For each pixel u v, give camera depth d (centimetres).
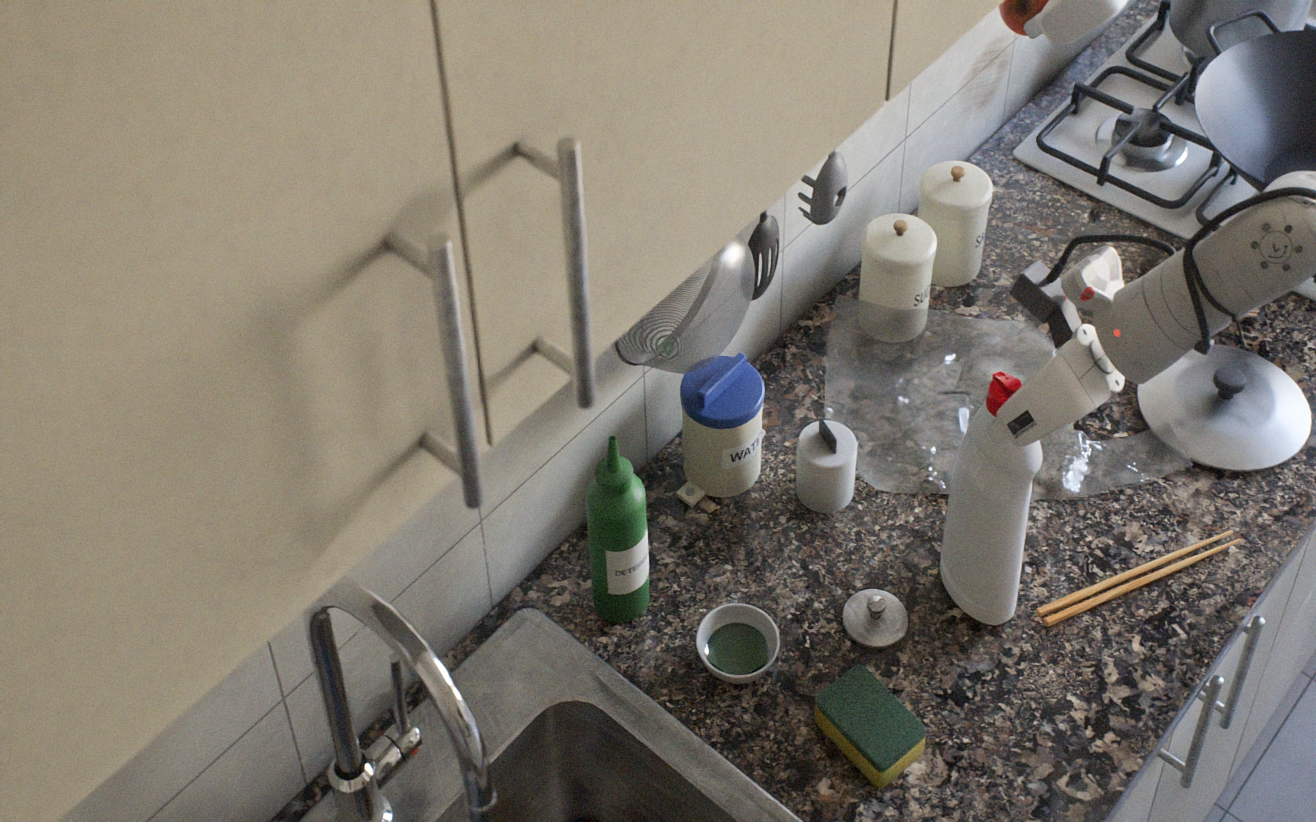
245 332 75.3
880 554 170.8
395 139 77.9
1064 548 170.8
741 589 168.1
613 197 94.4
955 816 150.0
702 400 169.2
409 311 84.0
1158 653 161.7
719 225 105.3
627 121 92.4
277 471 81.1
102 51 63.3
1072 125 218.7
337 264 78.3
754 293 170.7
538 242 90.4
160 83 66.0
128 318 69.7
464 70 79.7
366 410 84.6
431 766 154.7
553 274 92.8
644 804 161.4
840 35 107.6
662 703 158.9
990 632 163.7
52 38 61.5
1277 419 179.8
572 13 84.5
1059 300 143.8
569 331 96.5
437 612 159.4
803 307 195.8
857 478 178.0
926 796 151.5
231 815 147.0
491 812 126.3
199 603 80.7
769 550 171.5
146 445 73.5
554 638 164.1
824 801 151.3
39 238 64.6
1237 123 203.5
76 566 73.3
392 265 81.4
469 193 83.9
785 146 107.9
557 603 167.5
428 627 159.2
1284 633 220.2
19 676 73.5
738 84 100.1
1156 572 167.3
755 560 170.6
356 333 81.4
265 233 73.7
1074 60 229.7
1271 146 205.1
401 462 88.8
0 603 70.9
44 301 66.0
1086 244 203.3
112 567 75.1
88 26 62.4
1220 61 203.8
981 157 215.7
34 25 60.7
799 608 166.3
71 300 67.0
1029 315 194.9
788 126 107.1
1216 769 222.8
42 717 75.7
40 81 61.8
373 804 147.1
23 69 61.1
